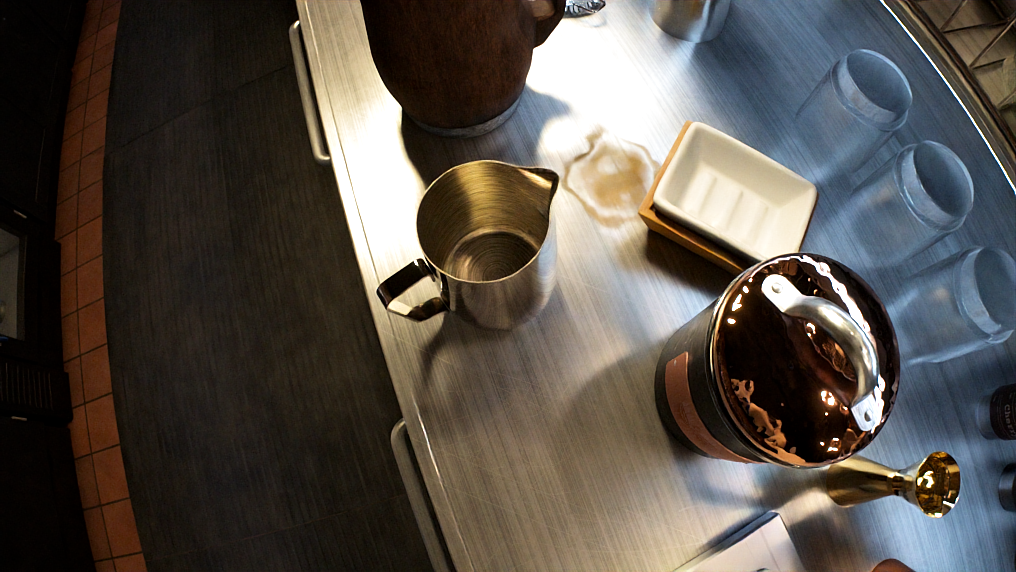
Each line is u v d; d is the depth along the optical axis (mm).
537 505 333
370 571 1019
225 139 1413
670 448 337
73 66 1663
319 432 1124
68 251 1362
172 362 1208
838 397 201
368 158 429
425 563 1017
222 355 1201
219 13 1617
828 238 373
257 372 1181
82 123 1537
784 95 418
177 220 1340
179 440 1142
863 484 279
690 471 330
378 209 413
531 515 331
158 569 1039
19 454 928
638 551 317
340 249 1262
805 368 206
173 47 1588
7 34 1183
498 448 348
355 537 1045
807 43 437
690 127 359
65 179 1461
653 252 382
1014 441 298
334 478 1088
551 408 353
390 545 1035
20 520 848
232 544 1054
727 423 224
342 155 434
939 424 315
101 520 1089
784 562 288
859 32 387
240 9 1608
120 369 1215
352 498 1073
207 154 1405
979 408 313
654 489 329
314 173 1341
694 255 379
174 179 1388
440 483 344
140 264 1308
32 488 928
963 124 311
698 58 437
